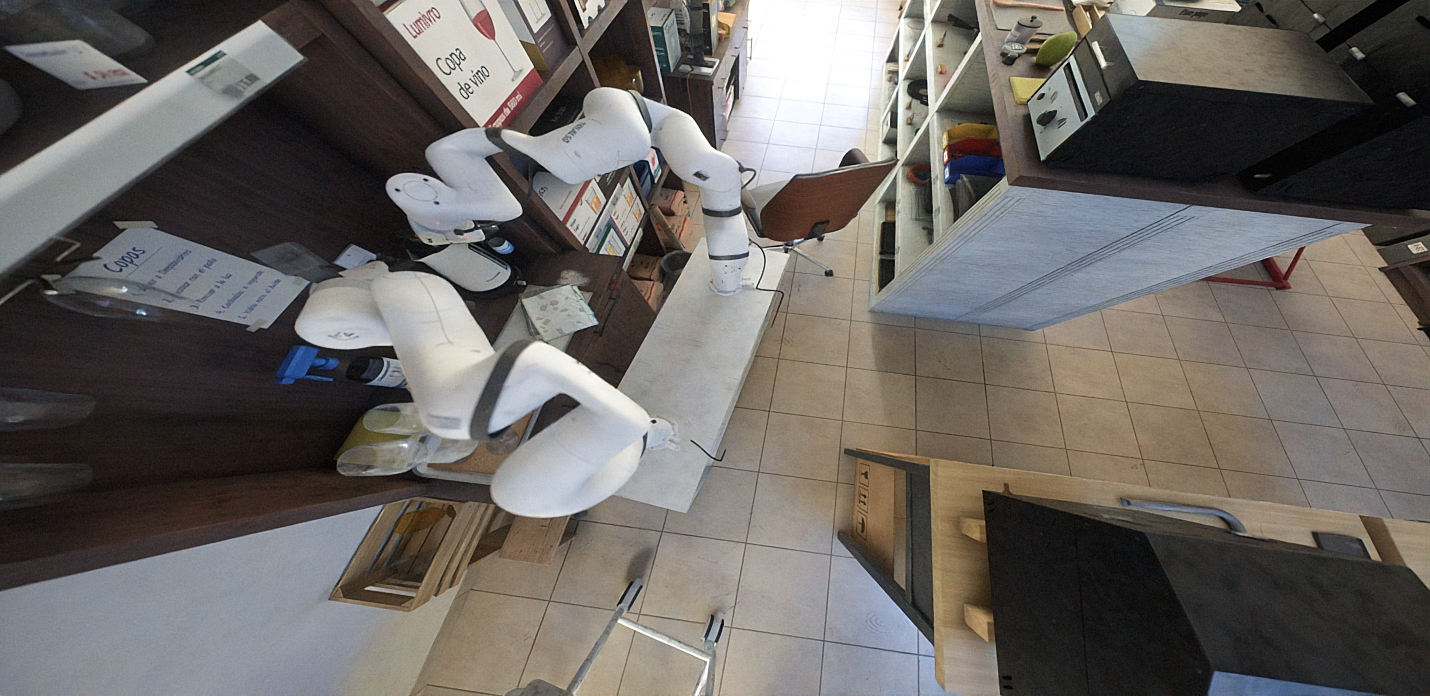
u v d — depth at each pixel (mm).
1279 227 974
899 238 1737
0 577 317
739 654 1318
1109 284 1383
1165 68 677
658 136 552
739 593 1401
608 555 1444
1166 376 1871
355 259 746
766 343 1889
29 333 431
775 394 1765
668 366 972
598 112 458
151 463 544
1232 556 447
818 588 1415
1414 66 659
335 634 899
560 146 462
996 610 661
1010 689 619
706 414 917
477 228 576
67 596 506
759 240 2201
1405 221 862
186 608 627
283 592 767
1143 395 1820
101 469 501
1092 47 786
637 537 1475
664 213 1991
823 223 1499
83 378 473
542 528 1270
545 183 1058
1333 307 2101
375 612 998
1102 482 841
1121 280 1343
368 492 645
